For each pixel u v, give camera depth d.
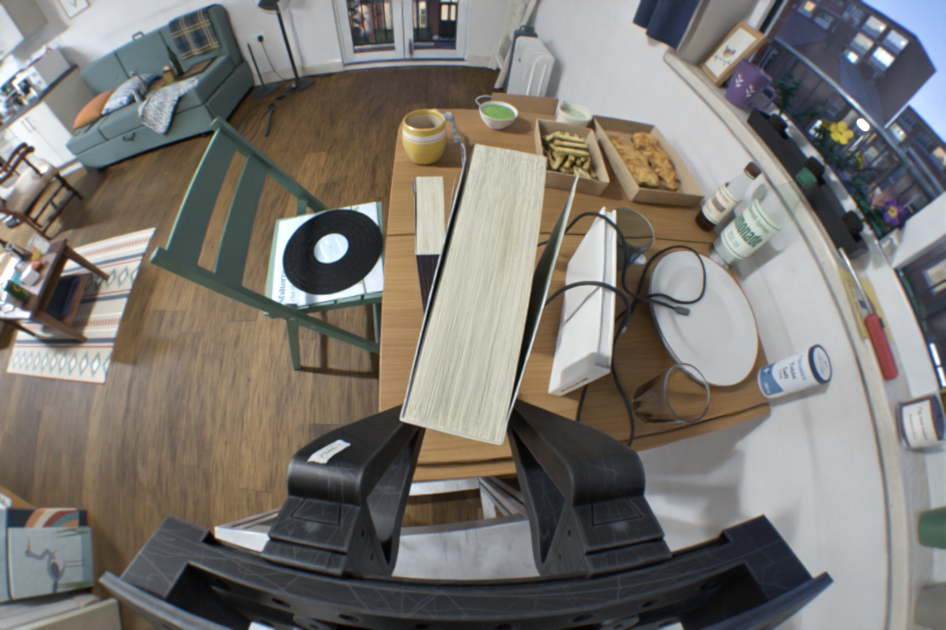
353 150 1.671
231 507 0.871
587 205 0.579
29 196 1.000
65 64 1.009
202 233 0.489
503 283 0.096
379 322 1.069
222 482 0.905
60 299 0.918
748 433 0.520
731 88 0.479
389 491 0.095
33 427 0.769
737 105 0.492
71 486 0.721
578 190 0.585
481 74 2.195
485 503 0.858
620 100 0.935
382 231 0.861
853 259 0.326
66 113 1.212
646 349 0.456
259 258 1.324
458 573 0.311
